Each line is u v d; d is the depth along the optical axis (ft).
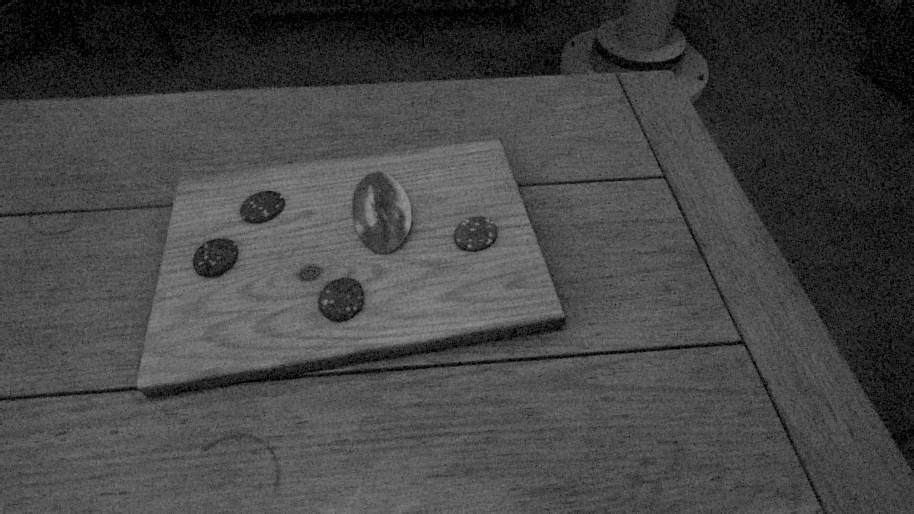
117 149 1.666
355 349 1.160
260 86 6.206
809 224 4.847
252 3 6.745
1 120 1.757
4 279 1.347
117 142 1.687
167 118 1.766
